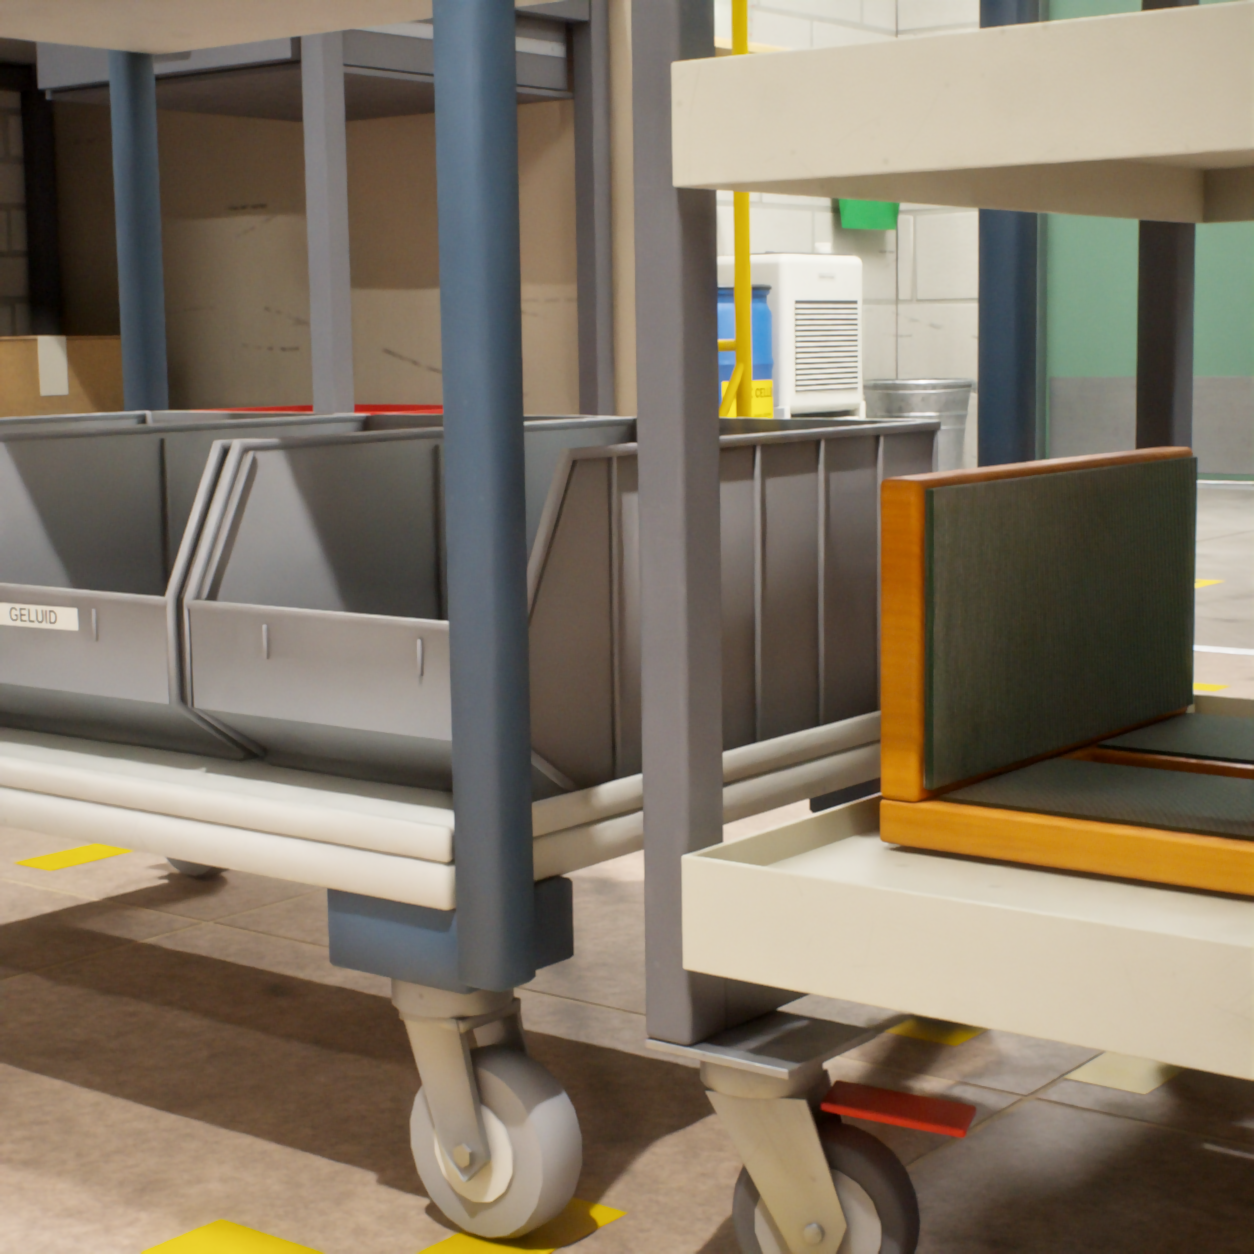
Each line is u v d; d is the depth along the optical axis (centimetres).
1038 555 96.0
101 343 336.6
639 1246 94.8
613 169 299.5
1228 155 107.0
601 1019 126.4
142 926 148.2
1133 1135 106.9
